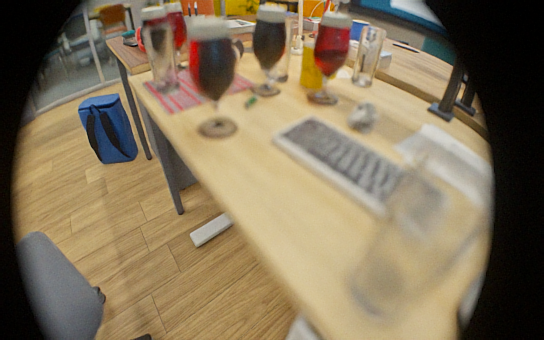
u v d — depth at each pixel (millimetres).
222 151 395
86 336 414
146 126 1386
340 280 238
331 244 269
